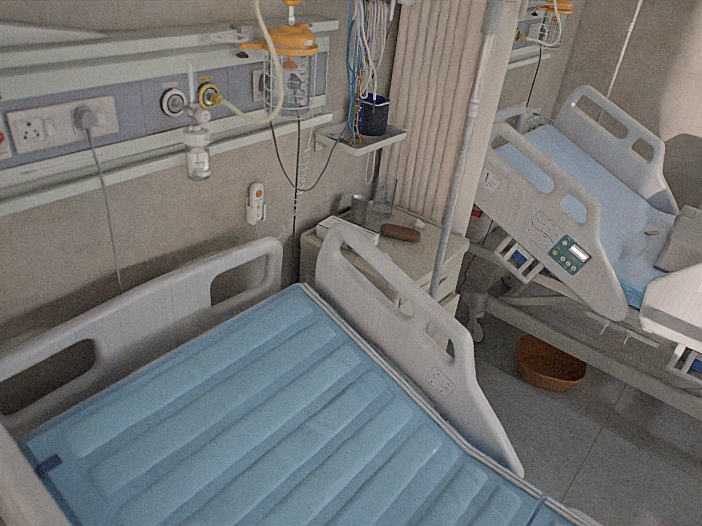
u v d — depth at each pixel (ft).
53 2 3.567
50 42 3.474
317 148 6.286
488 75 6.005
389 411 4.737
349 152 5.884
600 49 11.241
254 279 6.431
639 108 11.195
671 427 7.917
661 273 7.003
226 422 4.173
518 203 6.932
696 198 11.154
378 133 6.370
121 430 3.861
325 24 5.134
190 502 3.703
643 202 8.677
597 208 6.335
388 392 4.886
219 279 5.952
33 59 3.320
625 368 7.648
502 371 8.585
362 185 7.414
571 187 6.420
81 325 4.164
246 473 3.953
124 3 3.925
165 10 4.188
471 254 11.562
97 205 4.429
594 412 8.025
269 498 3.902
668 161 11.225
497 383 8.348
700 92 10.420
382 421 4.641
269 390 4.486
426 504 4.277
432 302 4.752
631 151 8.798
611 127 11.679
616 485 6.981
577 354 8.058
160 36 3.937
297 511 3.888
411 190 7.262
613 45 11.061
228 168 5.375
